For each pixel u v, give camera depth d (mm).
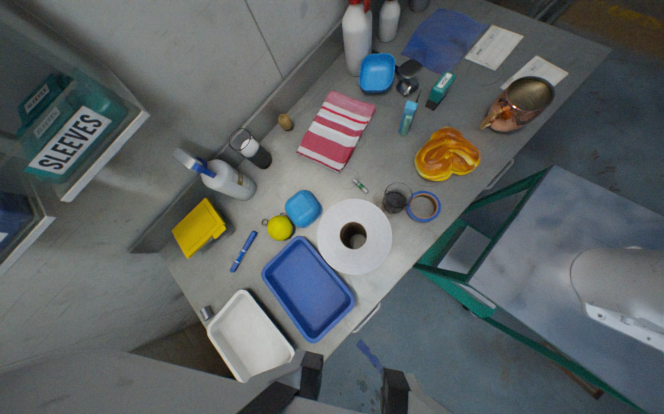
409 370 1194
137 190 516
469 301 1015
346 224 345
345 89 658
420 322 1230
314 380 90
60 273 515
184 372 65
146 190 533
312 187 614
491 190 1289
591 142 1223
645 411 403
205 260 644
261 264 600
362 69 617
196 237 591
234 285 606
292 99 666
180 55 401
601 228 465
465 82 576
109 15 310
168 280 860
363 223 333
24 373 54
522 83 464
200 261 648
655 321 354
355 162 600
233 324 580
